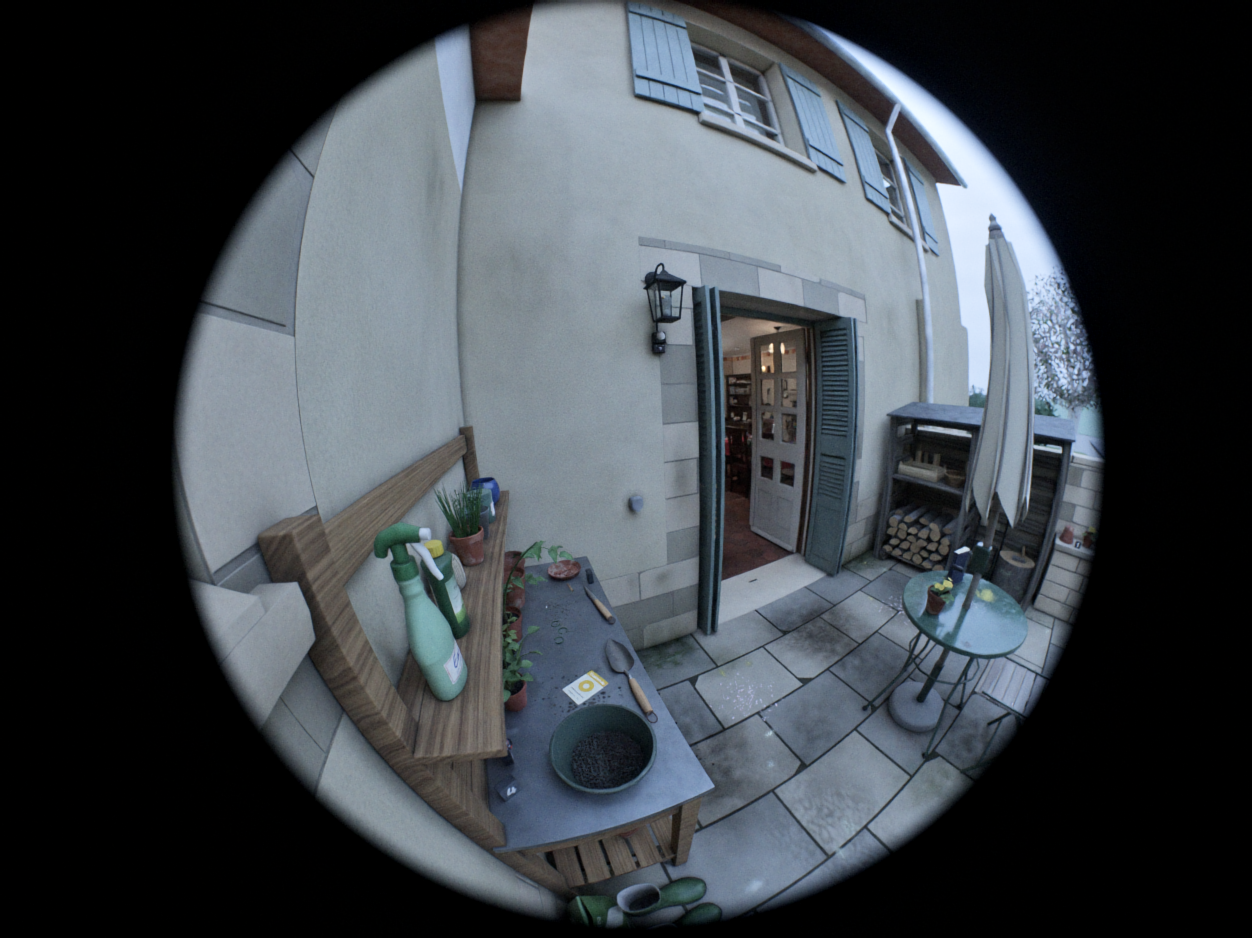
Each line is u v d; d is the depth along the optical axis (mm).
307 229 203
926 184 2572
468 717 306
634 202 1407
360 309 381
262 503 173
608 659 849
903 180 2029
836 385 2270
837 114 1802
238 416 147
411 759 233
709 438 1727
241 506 145
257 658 97
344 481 337
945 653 945
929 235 2546
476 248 1198
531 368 1404
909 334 2533
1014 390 649
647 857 562
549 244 1314
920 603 1019
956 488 1887
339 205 254
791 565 2753
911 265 2455
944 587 942
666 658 1825
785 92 1578
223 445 128
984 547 834
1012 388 656
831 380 2307
